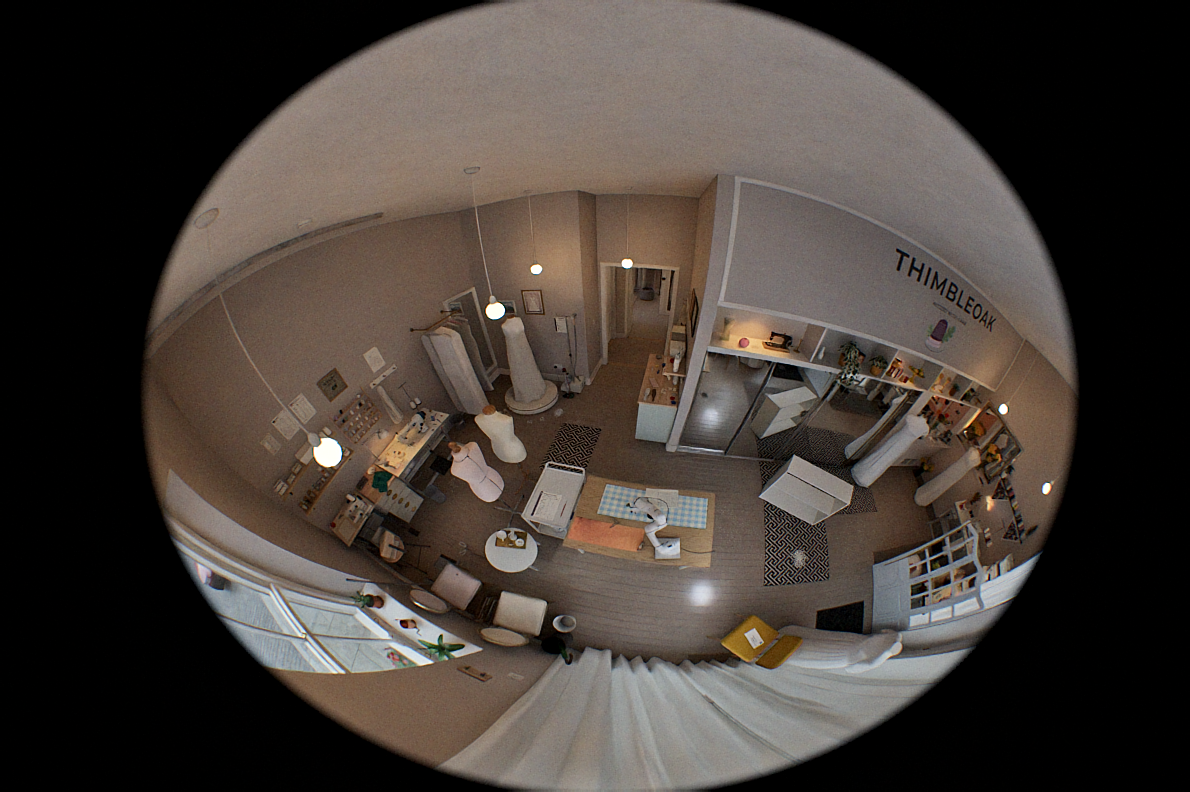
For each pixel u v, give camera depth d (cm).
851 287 144.7
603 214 316.9
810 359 207.6
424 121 25.2
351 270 163.0
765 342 227.9
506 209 267.6
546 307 375.9
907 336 146.6
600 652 136.5
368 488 204.7
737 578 201.7
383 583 118.8
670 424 324.1
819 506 223.4
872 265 123.0
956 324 104.9
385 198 89.2
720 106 30.2
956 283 80.6
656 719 30.5
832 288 152.6
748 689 49.6
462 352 300.8
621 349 576.1
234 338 55.9
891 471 273.4
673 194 263.0
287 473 116.6
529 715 26.6
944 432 213.6
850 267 133.6
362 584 102.6
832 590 157.9
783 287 168.0
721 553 229.4
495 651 93.8
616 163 116.9
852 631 98.4
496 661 77.6
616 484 233.2
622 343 598.8
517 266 332.6
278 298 92.5
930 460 225.5
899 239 93.8
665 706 42.2
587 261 335.1
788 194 113.0
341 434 190.8
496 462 334.8
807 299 167.6
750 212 133.9
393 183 69.2
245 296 55.9
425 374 316.2
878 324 154.5
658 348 580.2
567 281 338.1
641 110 40.4
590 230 315.1
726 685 66.3
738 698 40.5
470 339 334.8
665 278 666.2
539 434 378.4
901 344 154.9
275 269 77.1
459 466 169.3
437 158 59.1
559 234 288.1
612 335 612.2
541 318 392.4
